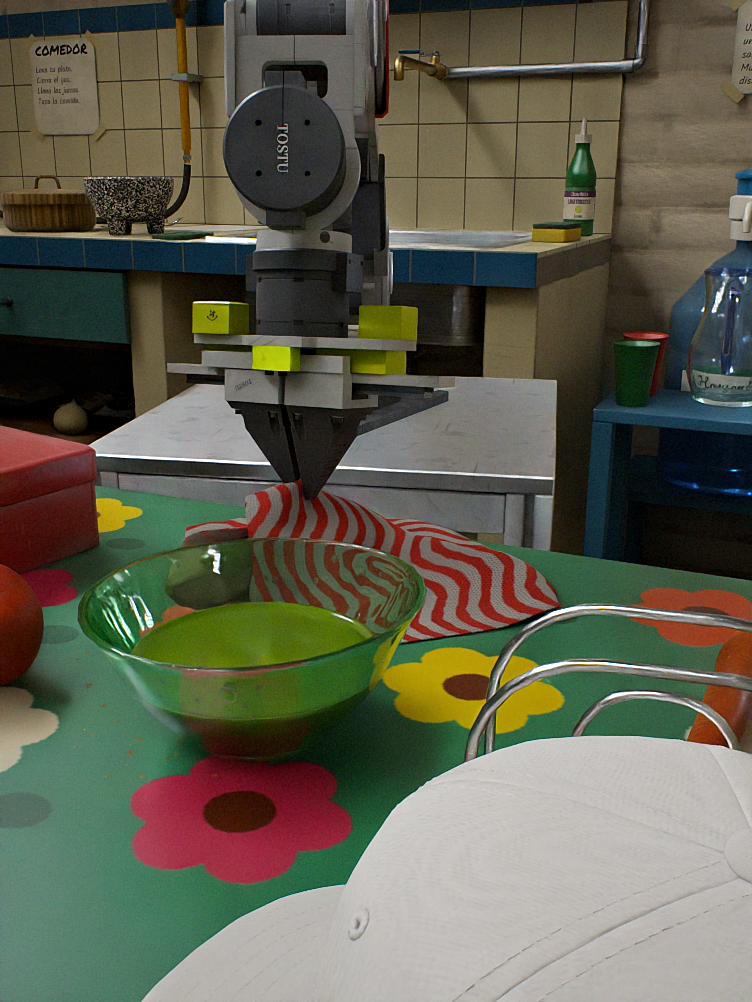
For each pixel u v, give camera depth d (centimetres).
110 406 230.8
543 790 22.7
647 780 23.0
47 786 42.6
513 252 159.8
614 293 215.3
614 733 46.8
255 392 63.0
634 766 23.7
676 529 224.1
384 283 101.3
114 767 44.0
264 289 60.9
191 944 33.8
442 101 216.8
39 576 64.9
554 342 176.5
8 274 201.6
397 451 93.2
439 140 219.4
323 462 62.7
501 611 58.8
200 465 90.5
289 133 51.3
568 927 18.7
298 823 40.2
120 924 34.7
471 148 217.1
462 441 96.7
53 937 34.1
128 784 42.7
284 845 38.9
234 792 42.2
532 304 163.7
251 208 56.8
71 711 48.5
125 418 228.4
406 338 60.6
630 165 207.0
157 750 45.3
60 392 246.2
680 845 20.6
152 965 32.9
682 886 19.4
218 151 241.0
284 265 59.6
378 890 21.3
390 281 101.7
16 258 199.0
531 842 21.0
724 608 60.4
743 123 196.5
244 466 89.7
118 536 72.1
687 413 168.0
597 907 19.1
